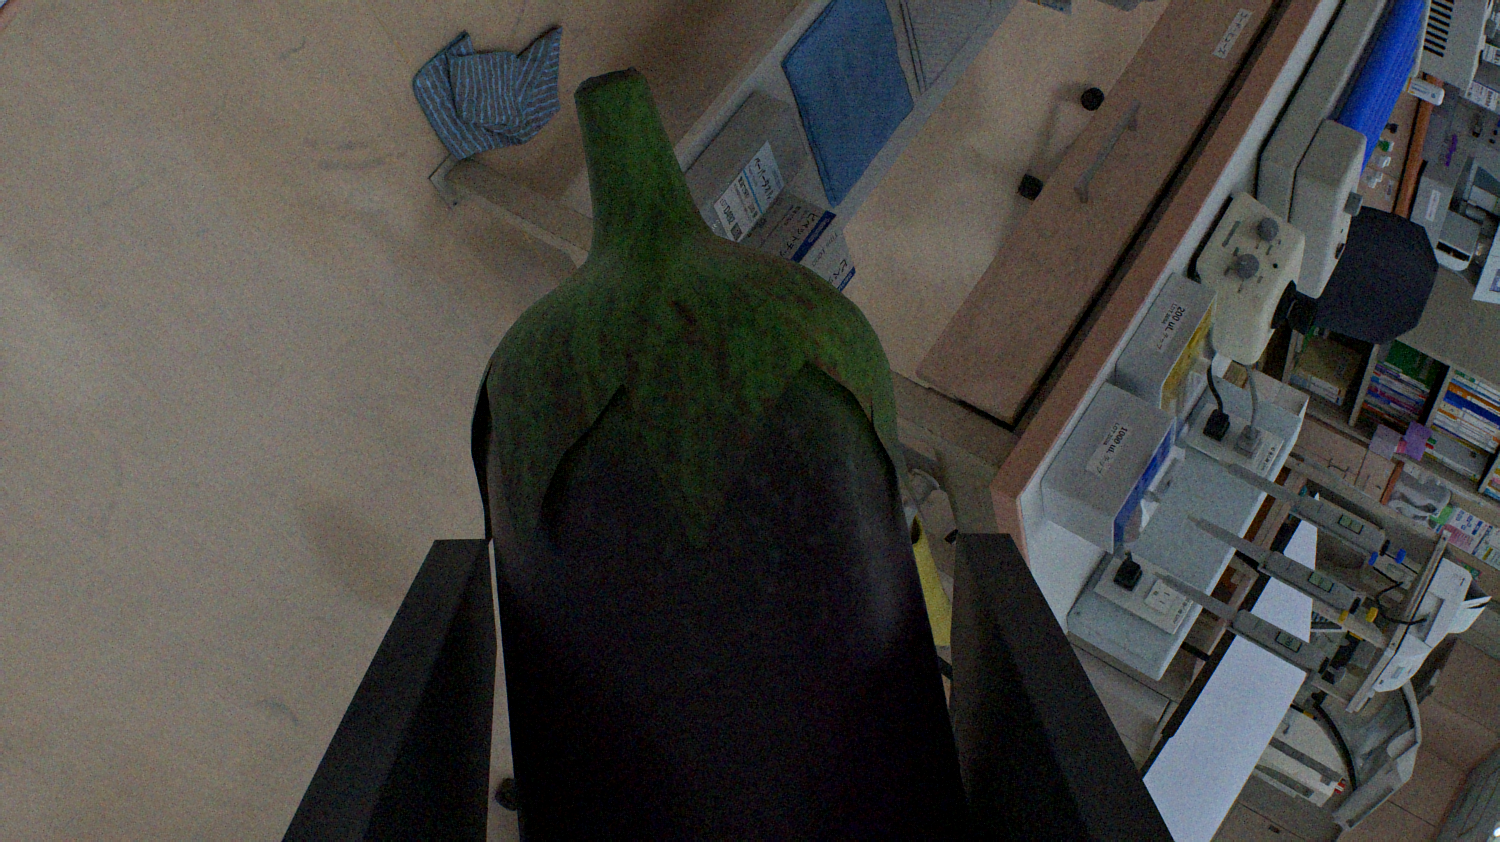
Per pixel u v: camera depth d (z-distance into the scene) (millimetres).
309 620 1741
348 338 1575
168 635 1529
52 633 1367
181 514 1468
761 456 85
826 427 88
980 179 2892
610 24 1698
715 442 84
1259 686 3037
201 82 1235
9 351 1177
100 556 1387
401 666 83
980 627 95
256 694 1713
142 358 1327
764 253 96
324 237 1470
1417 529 3588
